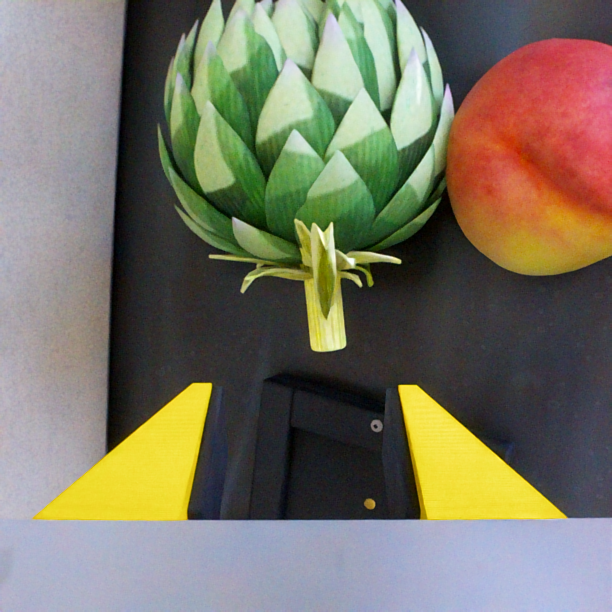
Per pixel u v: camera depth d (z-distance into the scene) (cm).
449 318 35.6
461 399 36.6
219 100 25.0
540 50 25.4
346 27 24.5
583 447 35.1
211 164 25.5
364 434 37.2
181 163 27.1
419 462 10.9
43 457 39.7
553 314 33.8
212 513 11.2
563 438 35.3
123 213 40.4
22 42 31.0
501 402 35.9
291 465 40.3
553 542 6.4
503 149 25.7
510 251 27.6
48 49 32.3
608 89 24.2
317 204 25.5
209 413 12.0
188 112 25.7
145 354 42.6
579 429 34.9
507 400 35.7
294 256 28.4
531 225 26.3
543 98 24.6
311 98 24.4
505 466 10.9
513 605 5.8
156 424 11.4
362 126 24.8
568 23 30.0
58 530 6.2
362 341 37.5
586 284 32.9
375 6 25.9
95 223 38.4
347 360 38.2
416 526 6.5
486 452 11.2
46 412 39.0
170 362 42.1
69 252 37.3
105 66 35.7
